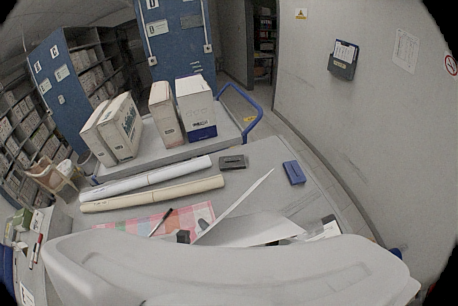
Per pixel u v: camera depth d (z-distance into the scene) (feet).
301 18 3.497
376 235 2.650
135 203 1.497
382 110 2.270
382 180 2.608
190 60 4.729
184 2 3.178
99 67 5.177
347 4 1.651
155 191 1.565
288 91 6.156
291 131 6.749
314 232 1.143
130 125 2.337
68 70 3.102
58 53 2.450
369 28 1.552
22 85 2.901
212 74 5.344
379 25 1.215
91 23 6.753
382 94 2.119
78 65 3.507
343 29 2.331
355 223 3.314
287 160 1.846
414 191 1.460
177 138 2.328
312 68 4.277
